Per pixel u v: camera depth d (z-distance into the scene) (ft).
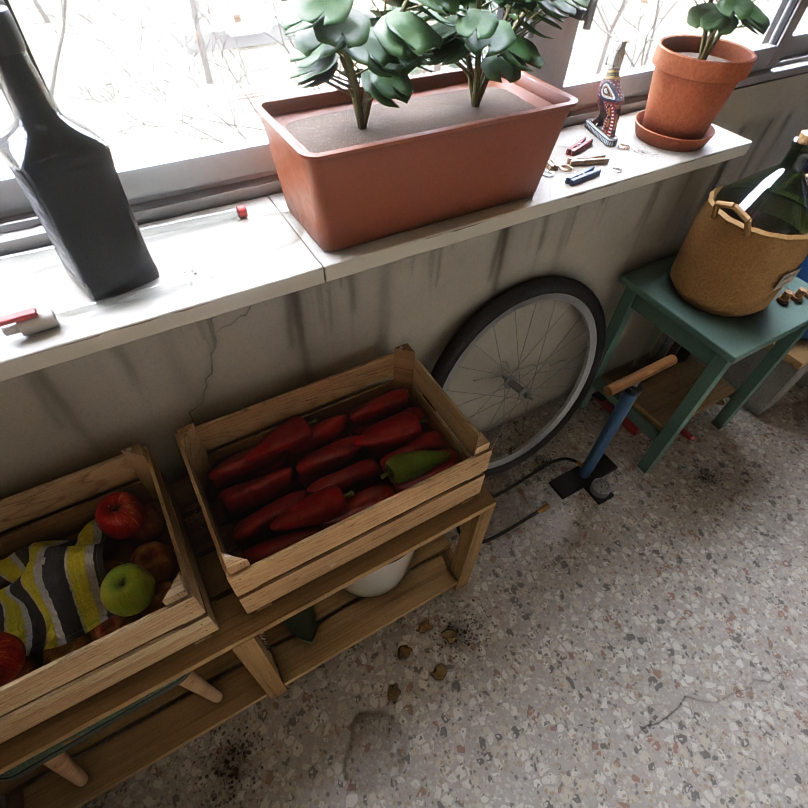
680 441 5.792
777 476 5.530
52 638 2.570
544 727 3.927
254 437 3.429
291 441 3.217
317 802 3.581
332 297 3.221
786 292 4.453
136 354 2.782
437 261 3.482
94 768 3.474
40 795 3.370
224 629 2.885
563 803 3.629
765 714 4.042
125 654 2.535
